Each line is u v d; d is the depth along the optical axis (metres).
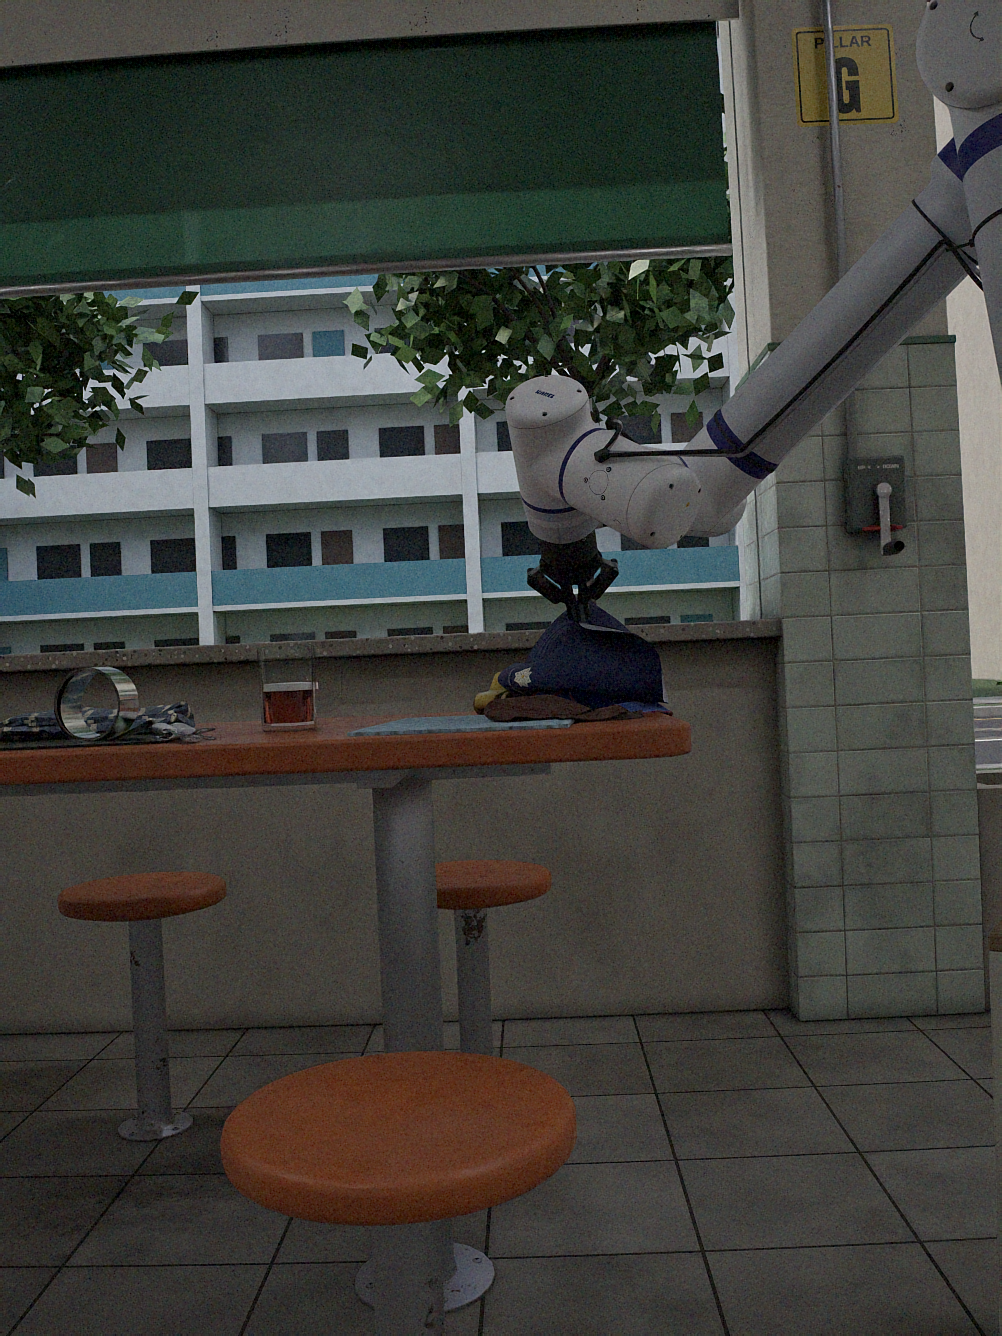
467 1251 1.592
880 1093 2.115
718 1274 1.513
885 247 1.226
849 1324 1.379
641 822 2.667
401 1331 0.948
